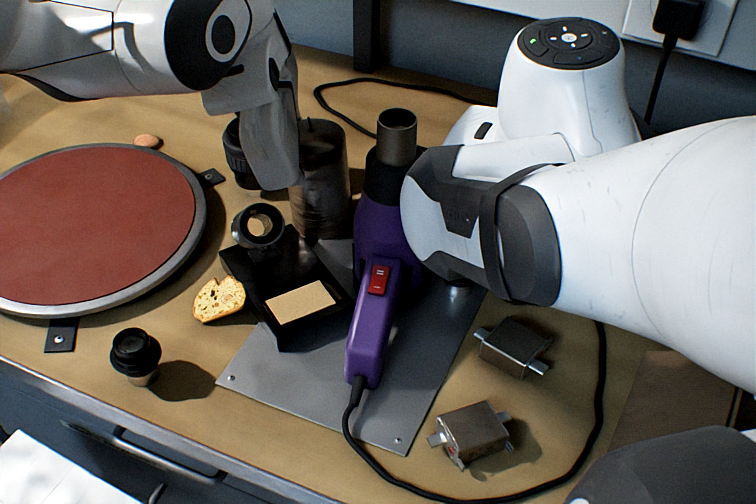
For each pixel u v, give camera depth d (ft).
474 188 1.359
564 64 1.695
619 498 0.573
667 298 0.878
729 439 0.593
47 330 2.692
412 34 3.739
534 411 2.469
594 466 0.655
